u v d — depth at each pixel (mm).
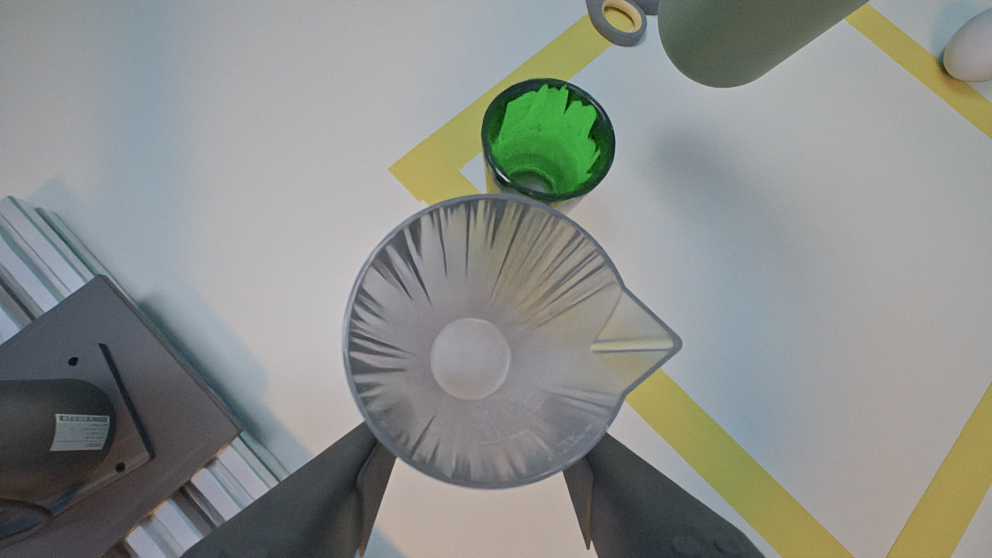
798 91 384
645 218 338
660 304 323
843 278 345
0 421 175
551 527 279
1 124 300
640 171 347
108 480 223
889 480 311
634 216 337
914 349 337
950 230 367
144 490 228
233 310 288
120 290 278
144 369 242
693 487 295
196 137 313
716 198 349
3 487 176
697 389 311
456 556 269
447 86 346
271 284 295
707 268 334
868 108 388
